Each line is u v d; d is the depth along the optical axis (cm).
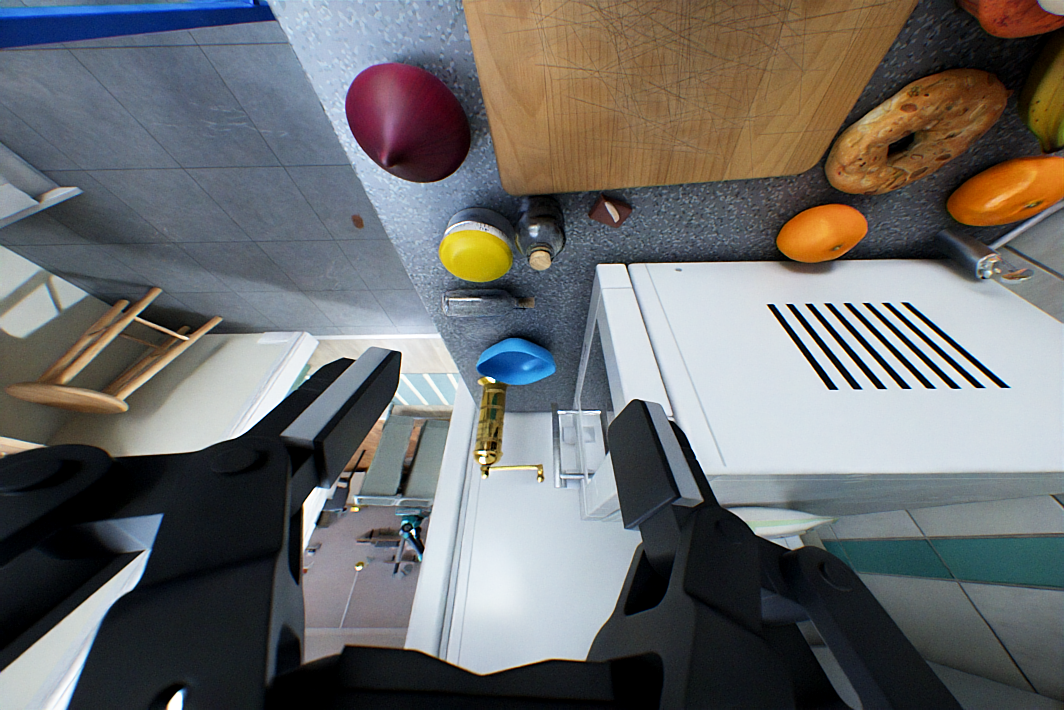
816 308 28.6
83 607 101.5
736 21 17.9
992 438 20.2
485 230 26.9
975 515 35.8
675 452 7.8
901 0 17.2
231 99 87.6
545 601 52.0
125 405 133.9
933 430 20.6
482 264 28.6
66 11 36.8
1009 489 24.9
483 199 29.0
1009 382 22.9
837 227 27.0
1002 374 23.4
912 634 42.3
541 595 52.6
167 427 144.0
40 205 100.4
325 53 20.4
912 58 20.7
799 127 22.4
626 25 18.0
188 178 106.3
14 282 132.6
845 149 23.9
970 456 19.4
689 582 5.1
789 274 32.0
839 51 19.0
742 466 19.3
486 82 20.2
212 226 122.2
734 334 26.6
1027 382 22.9
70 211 116.6
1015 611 32.9
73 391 120.4
